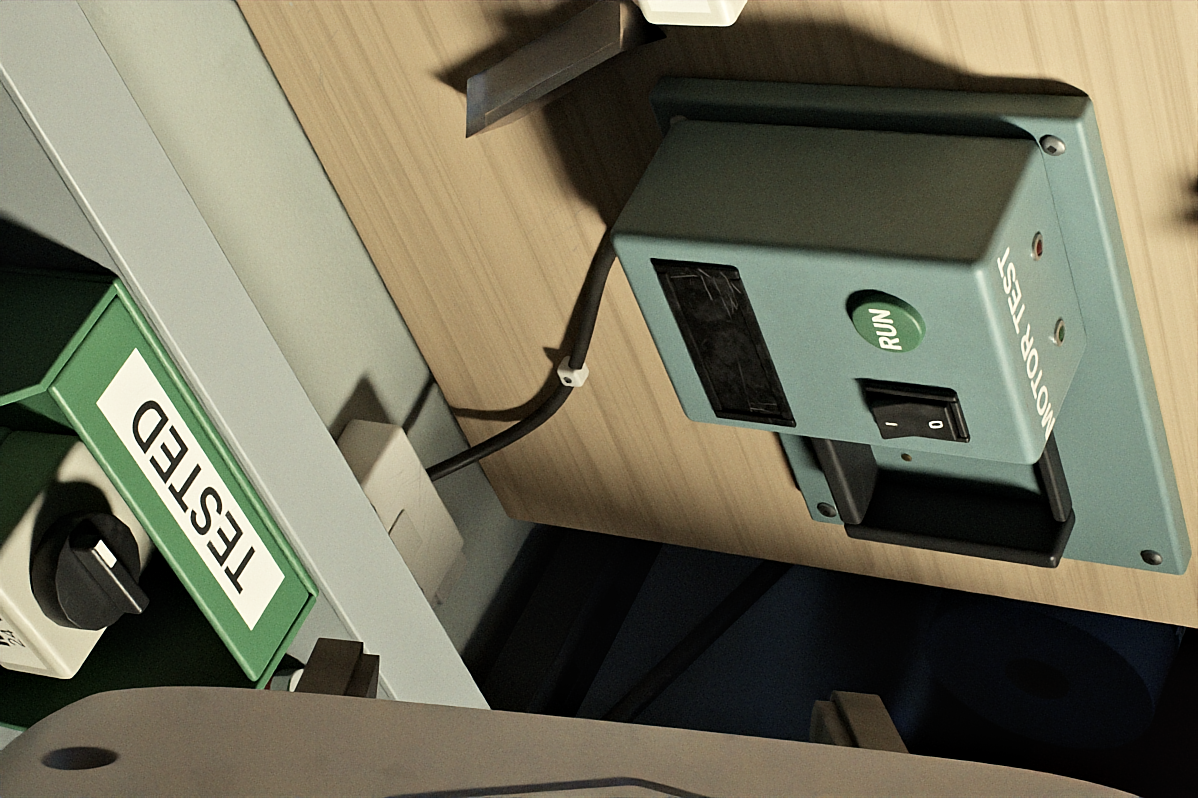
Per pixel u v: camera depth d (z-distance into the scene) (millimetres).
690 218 835
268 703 191
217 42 982
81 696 780
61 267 694
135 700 189
